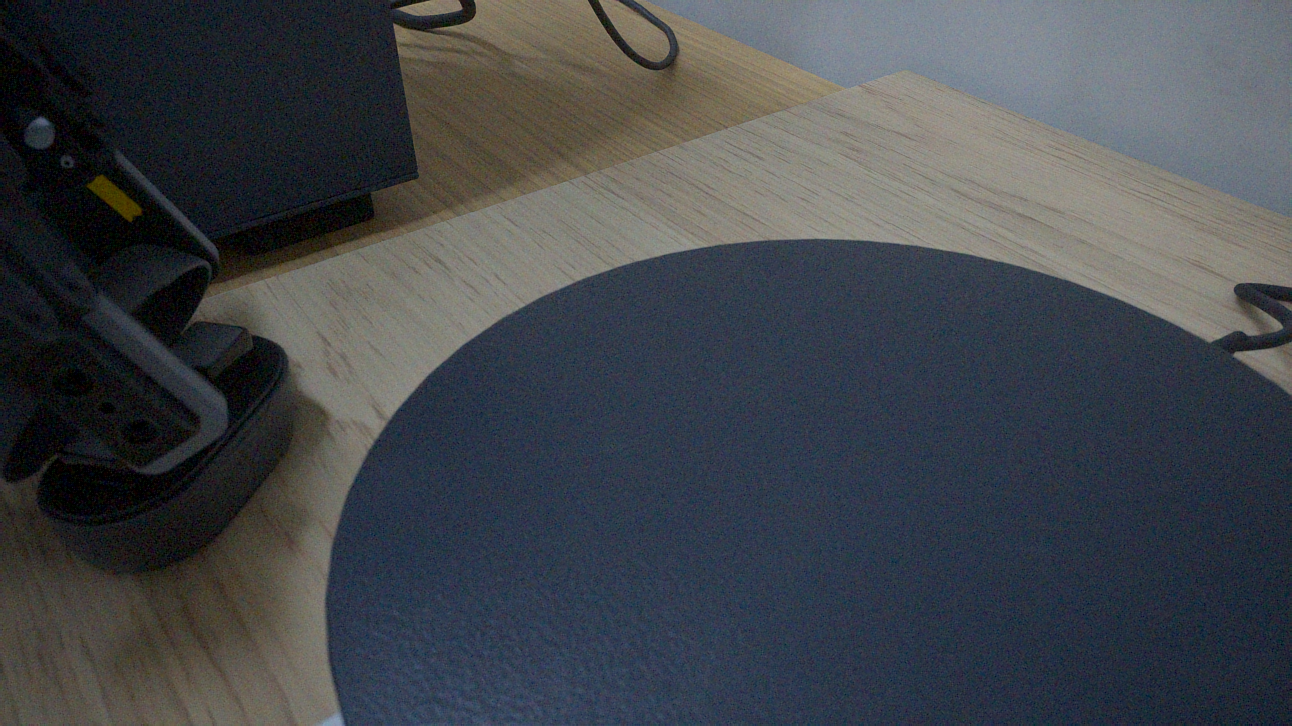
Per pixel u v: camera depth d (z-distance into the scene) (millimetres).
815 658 165
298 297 321
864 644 167
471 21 582
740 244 269
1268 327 298
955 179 375
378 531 189
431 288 323
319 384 285
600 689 161
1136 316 239
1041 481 196
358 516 192
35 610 224
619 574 179
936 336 234
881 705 158
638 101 488
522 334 238
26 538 241
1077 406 214
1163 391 217
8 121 242
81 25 300
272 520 244
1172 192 364
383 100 365
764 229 349
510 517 191
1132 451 202
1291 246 333
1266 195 363
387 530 189
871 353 230
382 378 287
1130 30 381
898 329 237
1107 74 395
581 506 193
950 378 222
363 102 361
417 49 548
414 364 292
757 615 172
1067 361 226
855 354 229
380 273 331
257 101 339
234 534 240
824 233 346
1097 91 401
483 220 358
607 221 356
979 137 403
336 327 307
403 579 180
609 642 168
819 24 511
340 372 289
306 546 237
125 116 319
